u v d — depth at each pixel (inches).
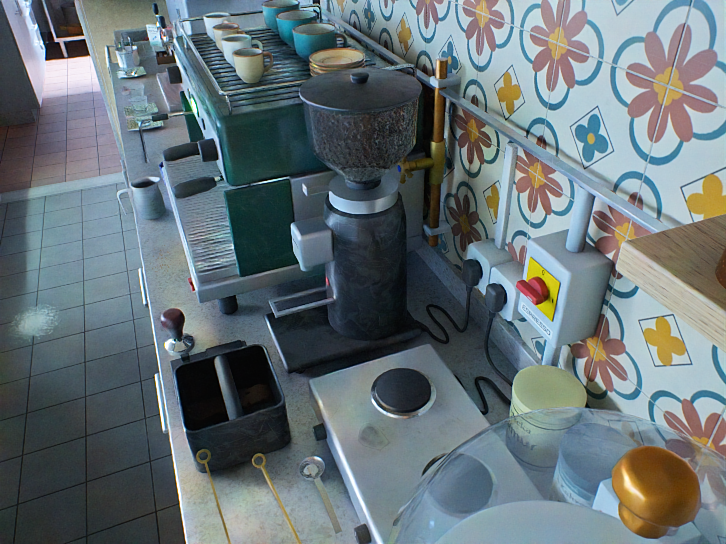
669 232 19.84
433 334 47.93
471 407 38.16
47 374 96.10
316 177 46.13
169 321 45.46
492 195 43.17
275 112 42.34
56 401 91.34
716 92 24.78
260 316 50.78
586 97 31.85
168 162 65.00
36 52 205.29
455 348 46.86
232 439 37.20
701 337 28.49
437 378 40.29
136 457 82.46
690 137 26.43
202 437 36.15
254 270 48.63
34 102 182.51
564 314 33.68
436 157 46.48
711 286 17.44
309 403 42.71
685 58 25.76
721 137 25.04
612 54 29.49
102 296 112.36
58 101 200.00
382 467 34.71
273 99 43.69
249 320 50.39
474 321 49.42
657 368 31.70
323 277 55.07
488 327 42.99
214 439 36.62
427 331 48.04
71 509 76.41
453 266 51.81
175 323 45.65
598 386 36.83
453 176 48.16
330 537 34.49
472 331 48.42
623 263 19.70
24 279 117.60
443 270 53.01
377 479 34.08
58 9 246.27
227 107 42.75
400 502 32.86
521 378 36.96
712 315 16.89
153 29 119.17
